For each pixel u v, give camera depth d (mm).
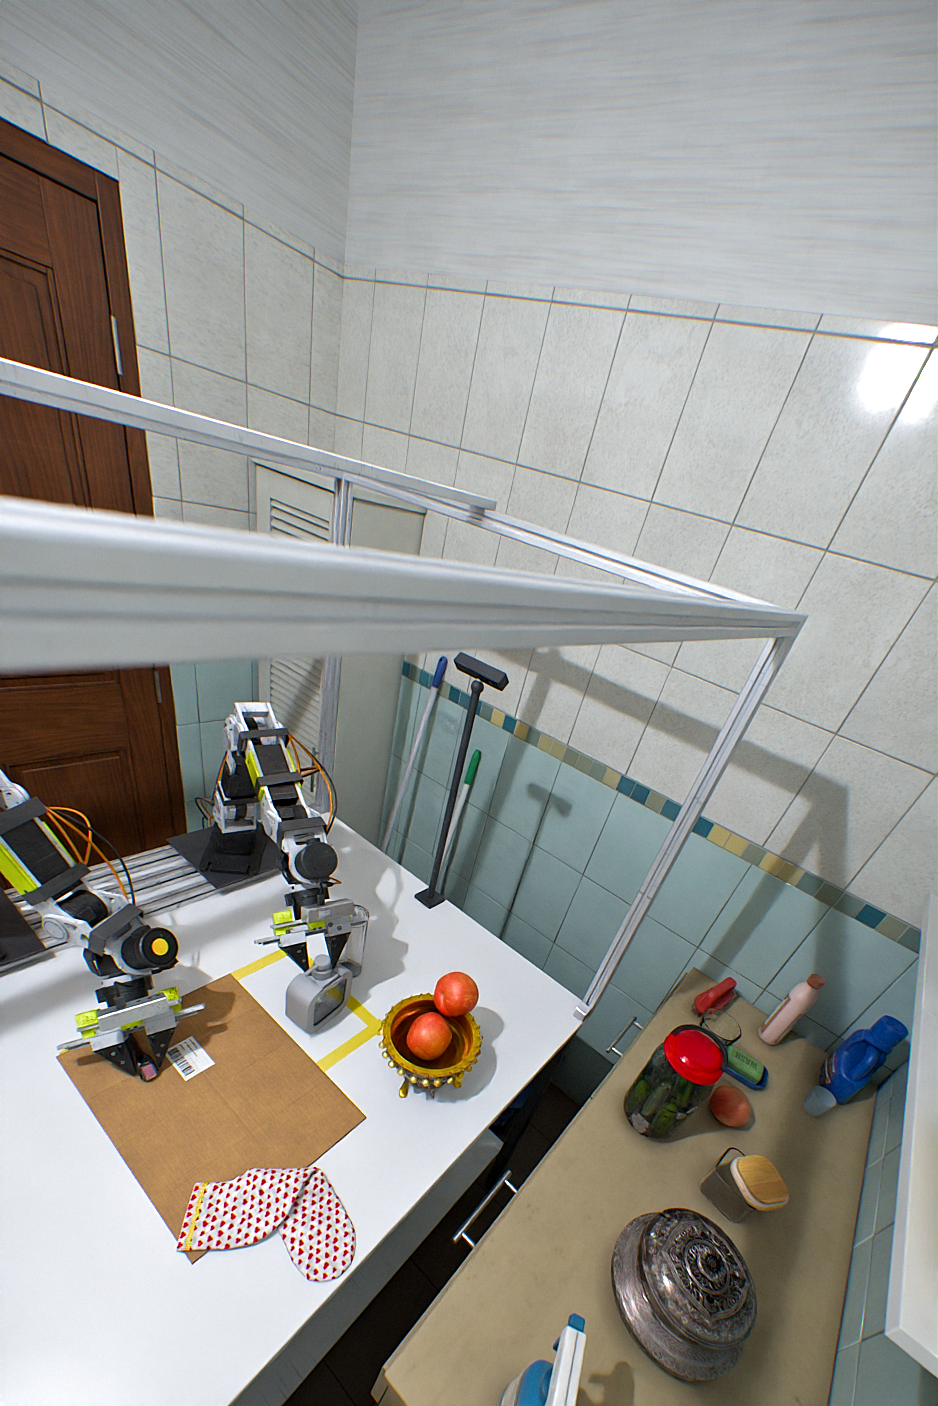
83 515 135
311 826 932
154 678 1705
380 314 1487
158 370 1330
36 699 1501
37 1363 606
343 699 1750
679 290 1085
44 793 1644
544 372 1281
